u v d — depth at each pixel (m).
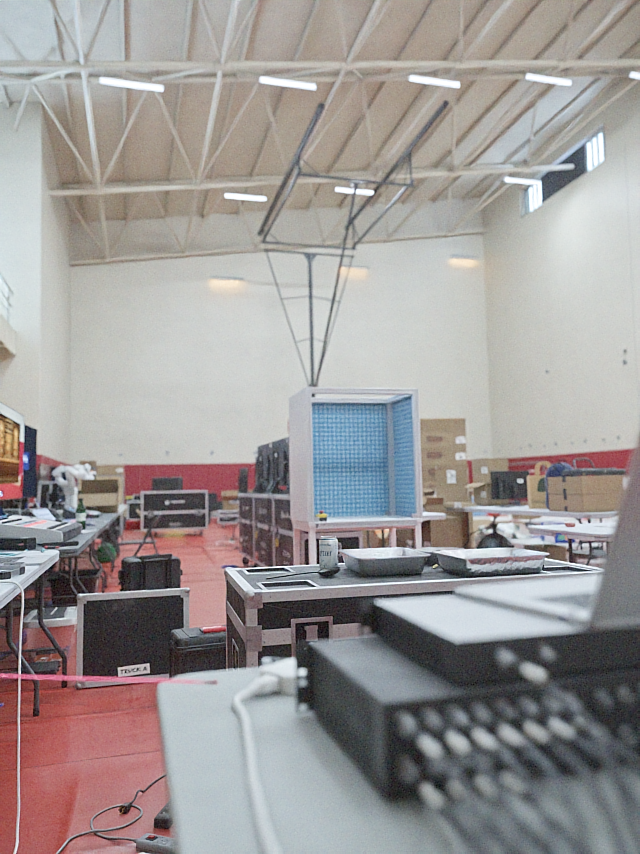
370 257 28.437
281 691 0.978
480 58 18.905
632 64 17.310
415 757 0.649
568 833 0.525
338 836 0.583
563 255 24.310
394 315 28.514
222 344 26.512
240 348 26.686
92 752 2.716
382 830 0.591
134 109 18.544
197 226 26.625
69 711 3.223
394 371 28.313
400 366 28.401
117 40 15.626
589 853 0.470
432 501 7.722
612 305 21.825
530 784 0.525
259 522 7.741
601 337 22.333
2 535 3.662
